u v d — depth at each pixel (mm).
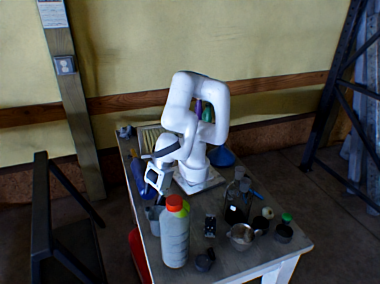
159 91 1977
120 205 2104
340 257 1729
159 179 884
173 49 1848
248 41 2025
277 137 2735
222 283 801
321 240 1844
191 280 787
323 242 1830
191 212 1019
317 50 2314
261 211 1028
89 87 1779
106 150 2084
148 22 1694
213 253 849
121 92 1879
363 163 2225
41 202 1122
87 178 1995
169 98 835
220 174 1220
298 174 2474
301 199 2191
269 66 2221
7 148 1794
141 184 1054
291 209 2094
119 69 1788
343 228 1936
